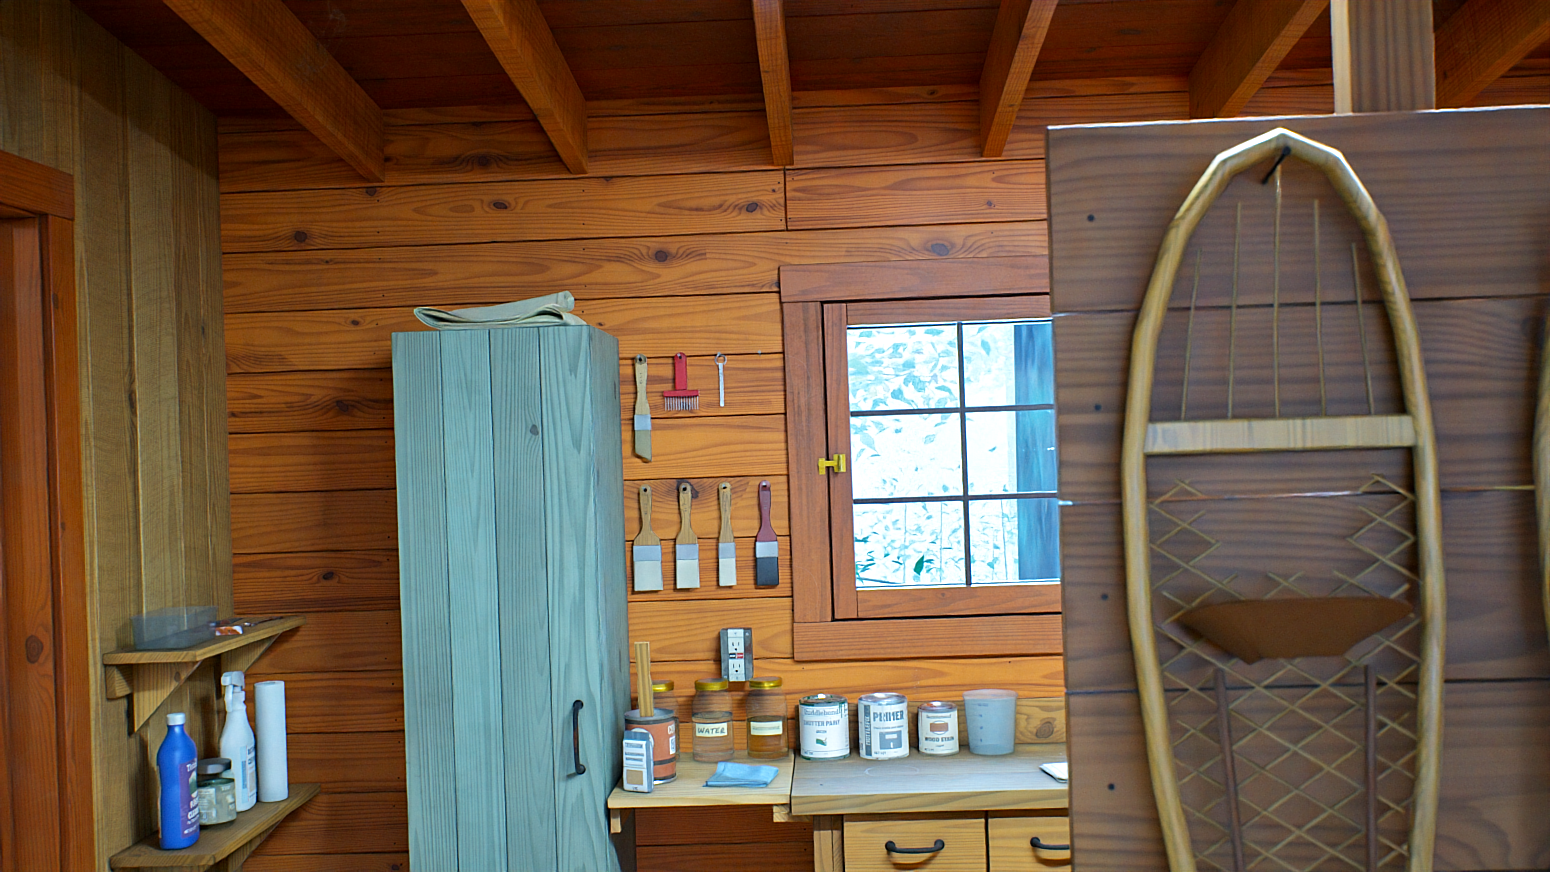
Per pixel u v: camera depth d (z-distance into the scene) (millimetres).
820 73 3226
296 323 3373
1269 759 1107
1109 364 1112
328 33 2919
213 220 3339
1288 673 1106
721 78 3238
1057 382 1114
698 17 2898
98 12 2785
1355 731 1105
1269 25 2697
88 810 2658
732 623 3336
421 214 3364
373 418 3366
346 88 3116
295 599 3371
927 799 2871
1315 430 1086
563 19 2887
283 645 3372
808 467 3312
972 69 3231
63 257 2640
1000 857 2889
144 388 2973
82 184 2754
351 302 3369
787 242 3334
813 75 3237
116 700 2813
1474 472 1102
